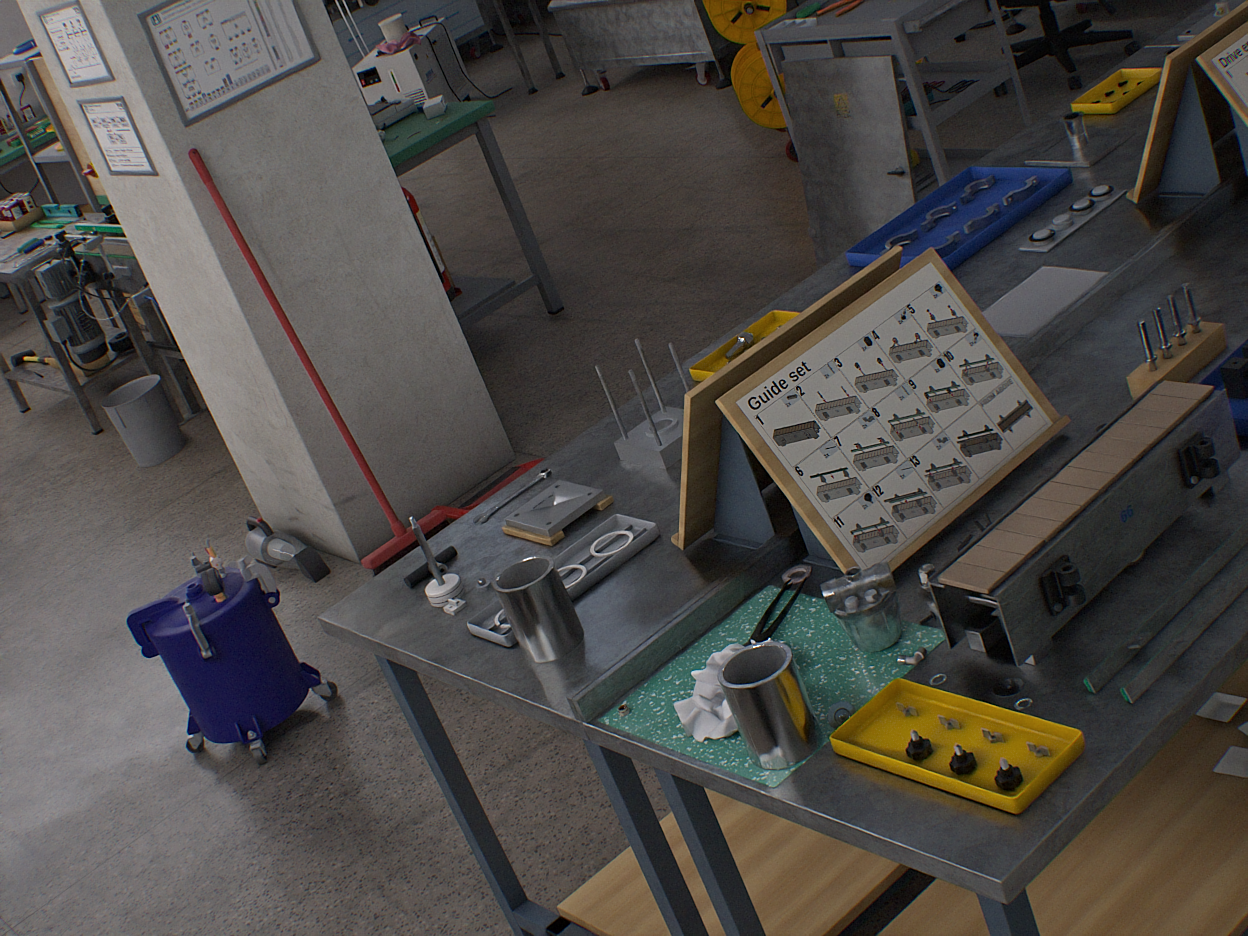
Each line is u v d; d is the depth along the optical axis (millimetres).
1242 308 2913
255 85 4997
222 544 5921
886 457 2637
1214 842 2794
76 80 5091
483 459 5602
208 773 4622
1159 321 2745
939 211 3722
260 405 5326
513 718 4341
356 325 5286
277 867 4125
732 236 6762
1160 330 2751
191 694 4562
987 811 2066
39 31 5120
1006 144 3984
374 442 5370
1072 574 2237
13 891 4435
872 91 5622
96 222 7325
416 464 5464
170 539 6124
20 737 5196
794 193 6944
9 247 7575
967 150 6134
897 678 2320
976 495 2654
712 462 2775
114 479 6868
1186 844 2814
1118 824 2917
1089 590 2317
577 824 3870
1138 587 2343
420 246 5378
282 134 5069
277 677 4588
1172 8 7368
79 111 5202
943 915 2884
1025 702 2220
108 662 5434
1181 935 2647
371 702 4651
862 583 2404
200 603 4532
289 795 4388
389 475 5414
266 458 5516
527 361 6379
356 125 5202
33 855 4561
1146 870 2798
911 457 2652
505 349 6564
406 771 4299
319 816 4257
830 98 5776
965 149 6138
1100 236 3367
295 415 5206
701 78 8769
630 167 8026
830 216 5961
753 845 3222
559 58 10523
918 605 2499
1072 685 2214
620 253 7043
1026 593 2243
